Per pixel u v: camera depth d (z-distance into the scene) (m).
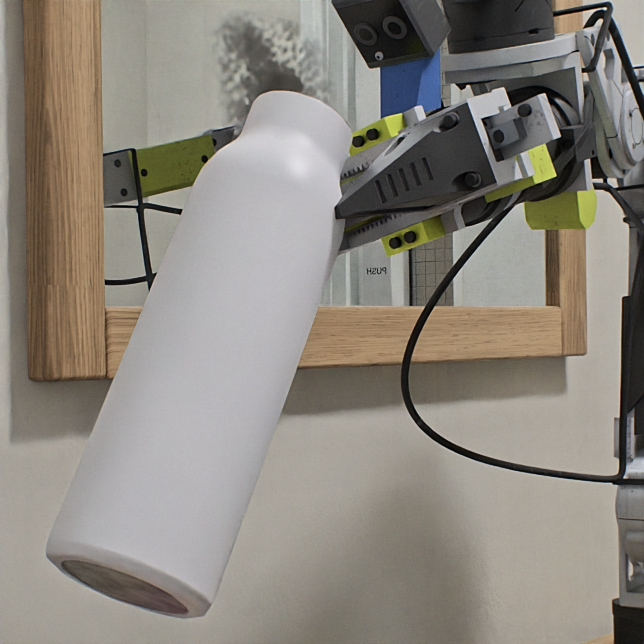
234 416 0.558
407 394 0.943
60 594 0.889
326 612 1.076
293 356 0.589
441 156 0.618
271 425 0.580
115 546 0.529
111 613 0.919
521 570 1.273
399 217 0.690
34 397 0.875
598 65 0.779
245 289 0.574
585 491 1.355
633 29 1.432
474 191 0.632
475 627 1.219
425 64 0.695
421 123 0.642
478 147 0.622
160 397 0.554
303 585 1.057
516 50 0.726
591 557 1.362
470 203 0.702
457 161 0.620
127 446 0.547
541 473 0.987
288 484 1.046
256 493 1.020
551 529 1.310
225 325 0.567
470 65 0.734
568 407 1.334
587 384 1.360
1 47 0.860
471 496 1.217
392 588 1.135
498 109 0.637
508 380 1.260
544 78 0.779
